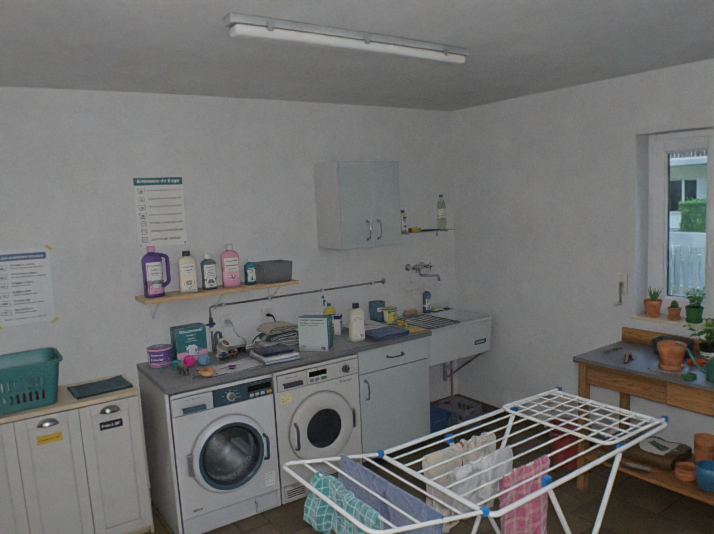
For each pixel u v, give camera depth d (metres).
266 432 3.357
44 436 2.846
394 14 2.179
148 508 3.169
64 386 3.212
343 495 1.627
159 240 3.518
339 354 3.589
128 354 3.462
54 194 3.167
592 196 3.803
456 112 4.756
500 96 4.152
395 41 2.481
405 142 4.563
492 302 4.651
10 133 3.018
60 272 3.213
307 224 4.110
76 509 2.956
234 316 3.841
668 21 2.364
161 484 3.310
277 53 2.677
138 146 3.409
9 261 3.060
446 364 4.722
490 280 4.644
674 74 3.265
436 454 2.016
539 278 4.238
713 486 2.878
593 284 3.867
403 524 1.659
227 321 3.771
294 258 4.070
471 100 4.284
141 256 3.467
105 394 3.047
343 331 4.124
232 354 3.545
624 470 3.216
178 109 3.529
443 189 4.829
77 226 3.248
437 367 4.936
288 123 3.966
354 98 3.990
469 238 4.789
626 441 3.394
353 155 4.291
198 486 3.137
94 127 3.260
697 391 2.826
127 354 3.458
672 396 2.938
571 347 4.065
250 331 3.915
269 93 3.654
